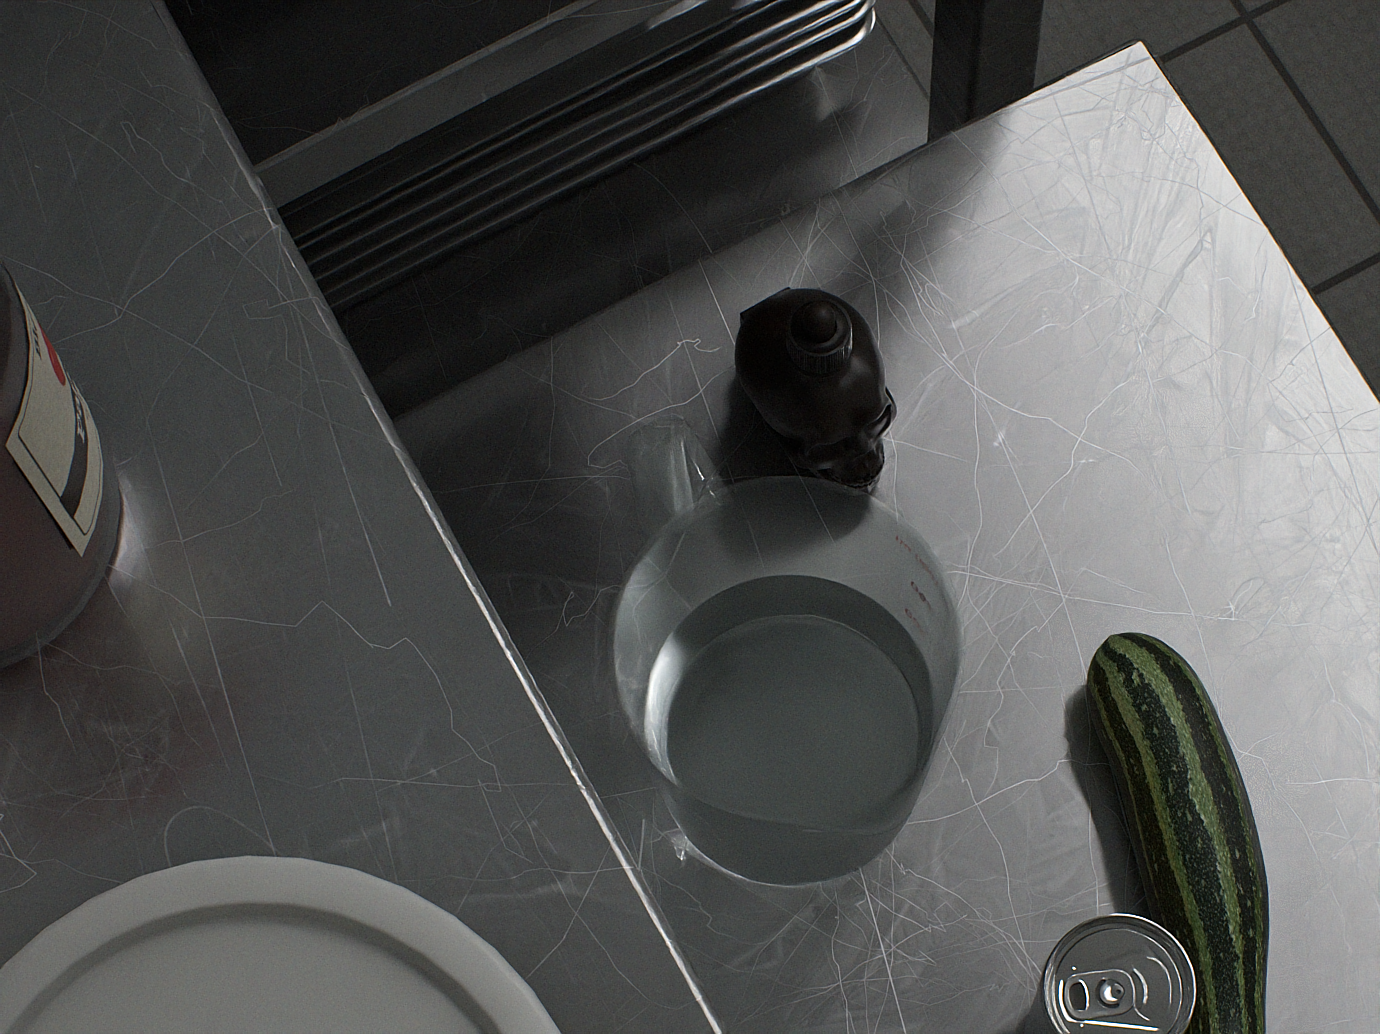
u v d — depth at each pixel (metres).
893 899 1.238
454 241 1.522
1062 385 1.291
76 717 0.762
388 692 0.762
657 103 1.499
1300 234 2.255
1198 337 1.296
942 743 1.253
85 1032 0.627
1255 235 1.307
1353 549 1.272
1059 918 1.235
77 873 0.752
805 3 1.491
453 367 1.574
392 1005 0.627
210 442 0.779
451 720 0.760
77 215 0.796
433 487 1.283
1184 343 1.295
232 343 0.786
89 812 0.756
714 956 1.233
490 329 1.579
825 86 1.611
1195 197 1.312
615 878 0.750
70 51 0.808
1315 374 1.291
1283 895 1.236
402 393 1.571
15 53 0.808
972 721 1.255
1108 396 1.290
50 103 0.804
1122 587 1.269
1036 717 1.256
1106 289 1.302
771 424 1.245
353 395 0.782
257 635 0.766
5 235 0.795
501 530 1.278
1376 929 1.232
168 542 0.773
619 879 0.750
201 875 0.630
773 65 1.543
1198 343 1.295
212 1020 0.627
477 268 1.588
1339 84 2.286
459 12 1.162
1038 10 1.365
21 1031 0.626
